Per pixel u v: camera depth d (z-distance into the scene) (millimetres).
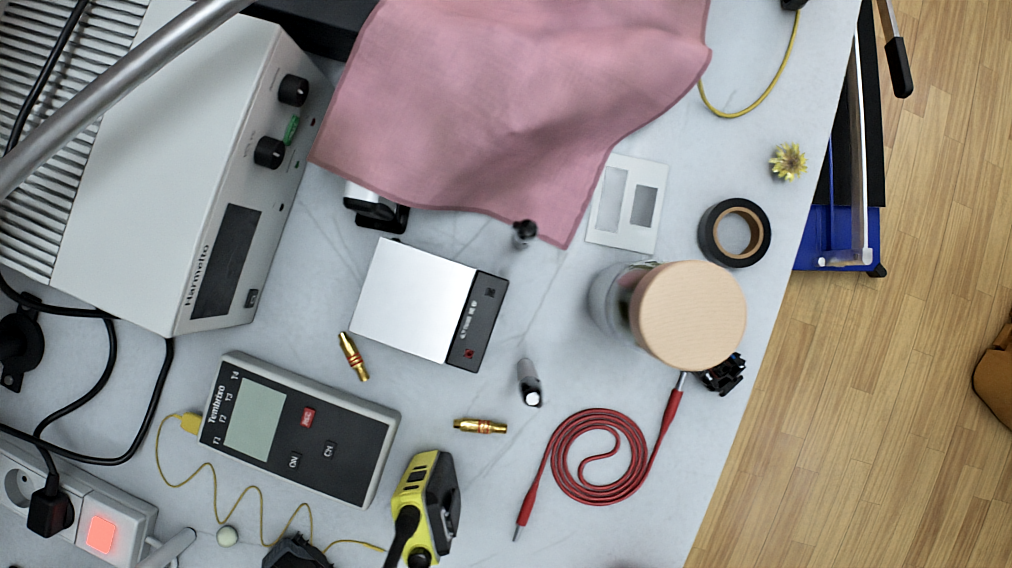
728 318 315
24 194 371
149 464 505
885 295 1295
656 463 508
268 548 503
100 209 368
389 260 473
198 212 368
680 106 519
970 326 1294
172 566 492
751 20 522
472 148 437
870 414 1286
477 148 437
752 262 495
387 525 504
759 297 513
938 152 1308
